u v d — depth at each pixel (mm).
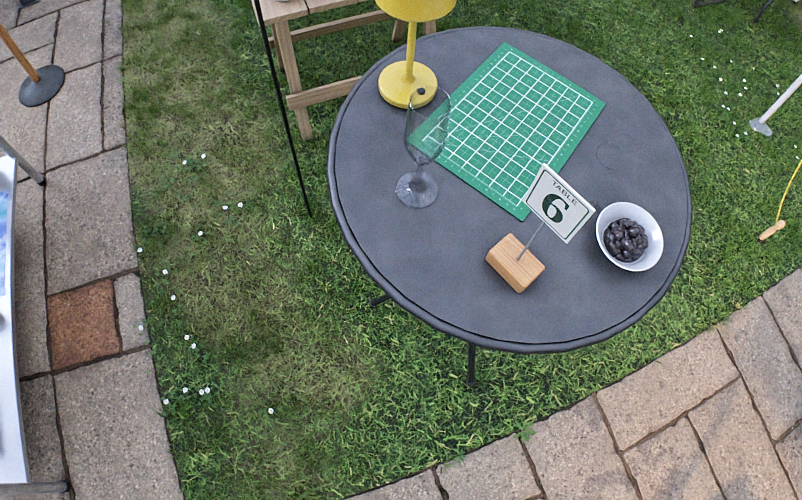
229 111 2012
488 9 2394
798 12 2573
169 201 1820
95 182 1860
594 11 2386
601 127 783
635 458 1369
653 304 632
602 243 672
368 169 734
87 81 2141
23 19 2404
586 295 638
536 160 744
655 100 2122
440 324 619
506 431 1428
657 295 637
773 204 1849
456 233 684
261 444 1398
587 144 764
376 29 2299
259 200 1829
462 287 644
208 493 1312
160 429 1405
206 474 1341
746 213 1825
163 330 1569
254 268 1680
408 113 788
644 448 1384
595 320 620
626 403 1463
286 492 1327
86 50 2250
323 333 1585
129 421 1410
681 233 685
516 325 618
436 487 1346
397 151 751
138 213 1791
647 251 661
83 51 2247
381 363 1538
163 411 1437
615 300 634
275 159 1921
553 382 1504
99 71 2173
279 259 1713
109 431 1388
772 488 1272
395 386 1501
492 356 1551
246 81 2109
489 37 882
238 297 1639
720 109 2072
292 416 1446
